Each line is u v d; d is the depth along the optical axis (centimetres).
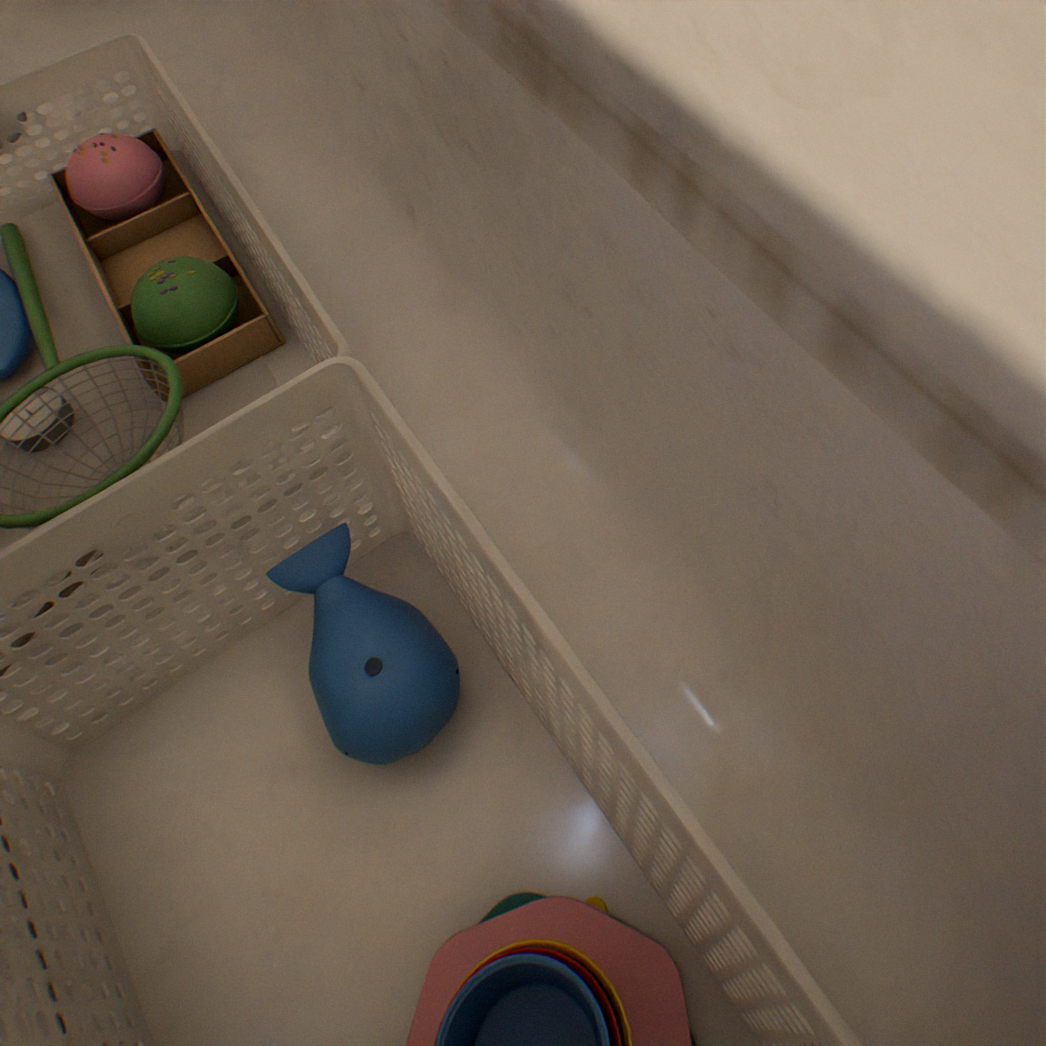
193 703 47.7
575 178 46.0
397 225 65.5
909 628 37.7
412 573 51.4
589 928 39.2
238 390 59.5
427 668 43.5
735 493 45.3
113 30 82.8
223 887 42.6
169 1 83.1
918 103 25.9
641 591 49.6
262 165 71.8
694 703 46.4
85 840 44.1
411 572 51.5
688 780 44.4
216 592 51.3
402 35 56.6
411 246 64.4
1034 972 36.3
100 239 65.2
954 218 26.7
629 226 43.5
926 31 24.6
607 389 52.0
